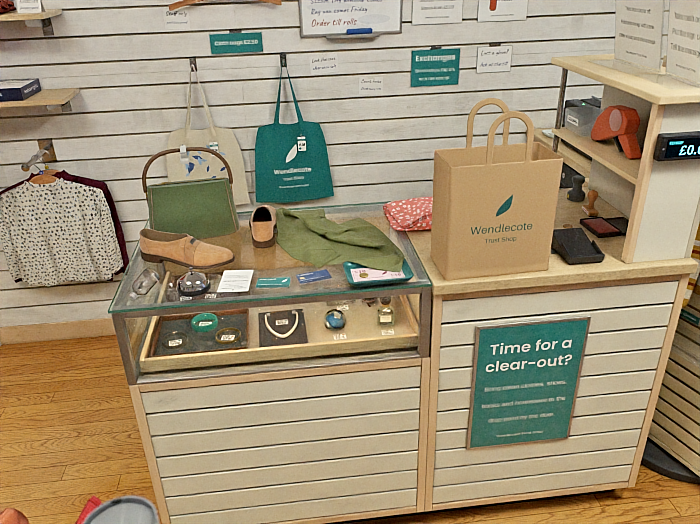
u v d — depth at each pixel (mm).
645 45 1640
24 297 2890
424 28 2547
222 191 1787
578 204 1968
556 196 1481
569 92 2746
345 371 1633
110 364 2817
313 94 2617
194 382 1592
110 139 2604
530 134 1399
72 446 2350
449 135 2772
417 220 1825
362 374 1649
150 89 2531
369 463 1802
